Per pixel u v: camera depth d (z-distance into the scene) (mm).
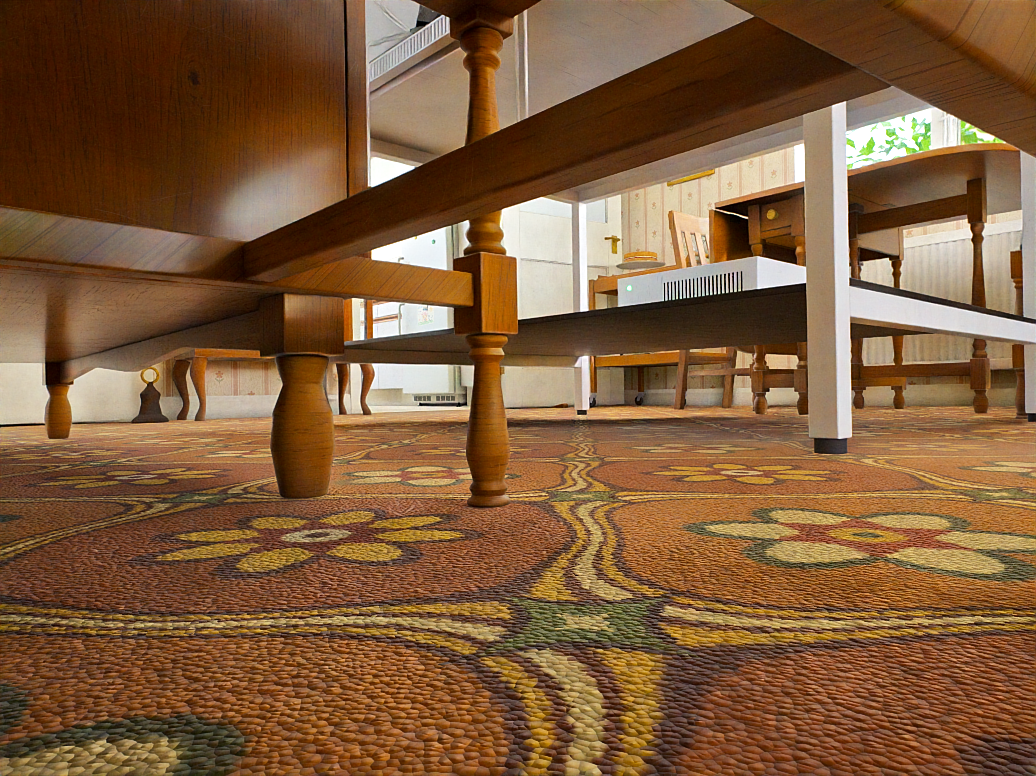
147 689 211
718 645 240
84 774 164
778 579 322
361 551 394
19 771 166
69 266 350
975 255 2210
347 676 219
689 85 182
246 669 226
